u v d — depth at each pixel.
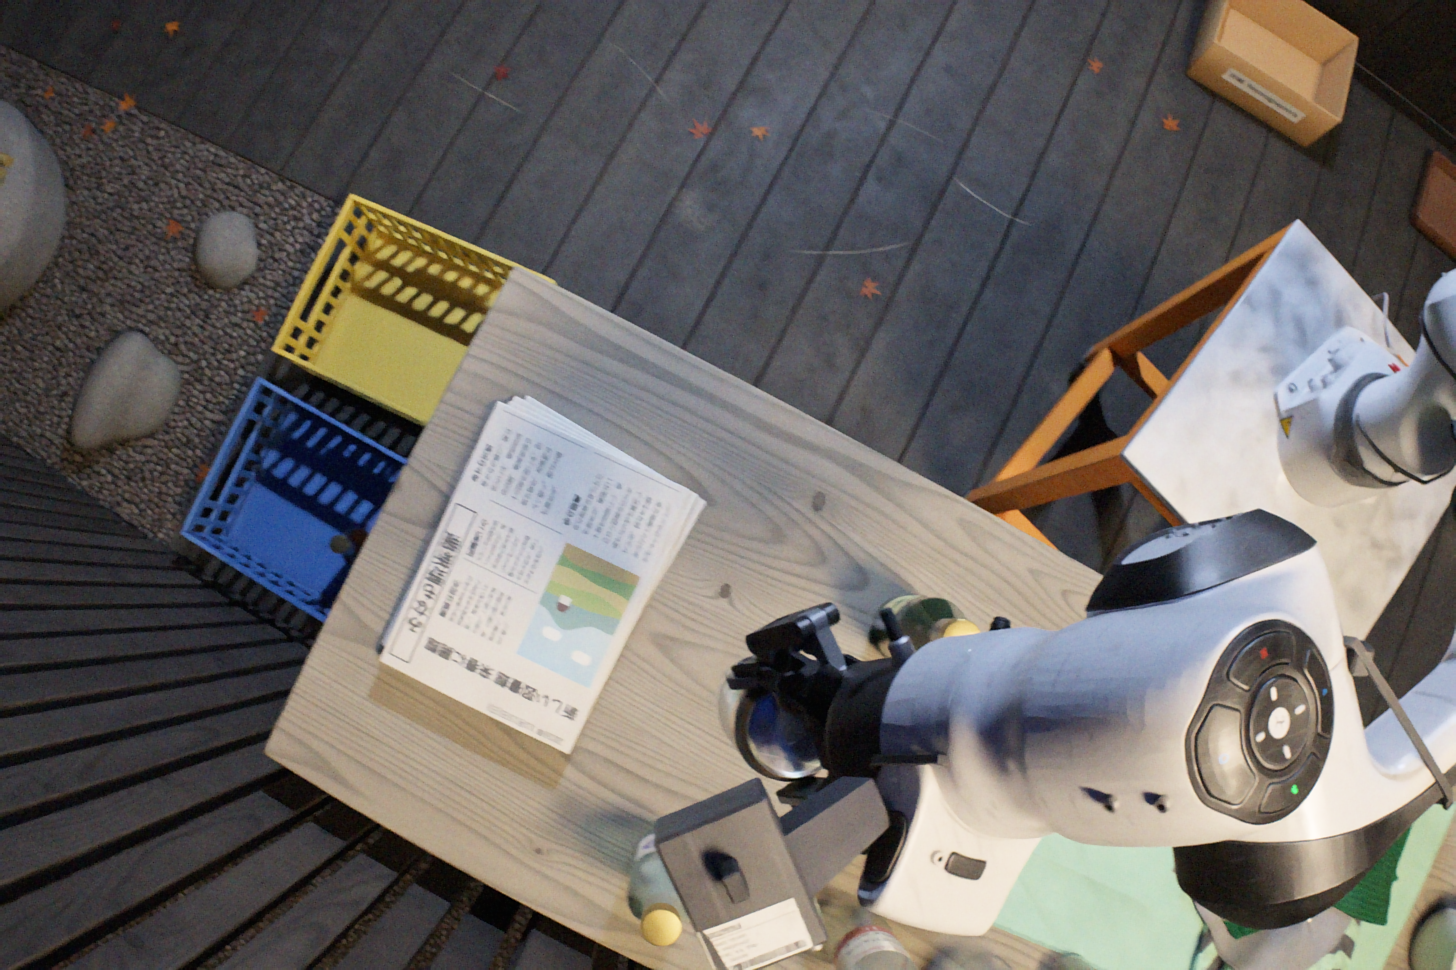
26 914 0.582
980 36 2.047
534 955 0.965
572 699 1.014
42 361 1.986
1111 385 1.982
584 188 2.015
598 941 1.020
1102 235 2.009
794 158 2.020
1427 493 1.133
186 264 2.003
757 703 0.607
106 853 0.762
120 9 2.059
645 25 2.047
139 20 2.056
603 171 2.023
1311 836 0.379
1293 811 0.324
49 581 1.292
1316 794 0.380
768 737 0.609
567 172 2.018
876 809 0.433
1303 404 1.089
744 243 2.004
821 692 0.540
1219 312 1.997
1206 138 2.030
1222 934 1.005
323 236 2.007
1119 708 0.339
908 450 1.970
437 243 1.891
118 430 1.916
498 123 2.027
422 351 1.977
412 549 1.054
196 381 1.982
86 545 1.582
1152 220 2.012
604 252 2.002
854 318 1.992
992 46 2.045
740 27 2.045
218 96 2.036
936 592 1.051
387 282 1.989
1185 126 2.032
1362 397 0.992
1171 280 2.001
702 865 0.400
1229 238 2.010
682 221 2.009
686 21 2.048
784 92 2.034
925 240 2.006
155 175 2.021
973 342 1.988
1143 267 2.003
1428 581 1.947
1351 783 0.383
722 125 2.027
